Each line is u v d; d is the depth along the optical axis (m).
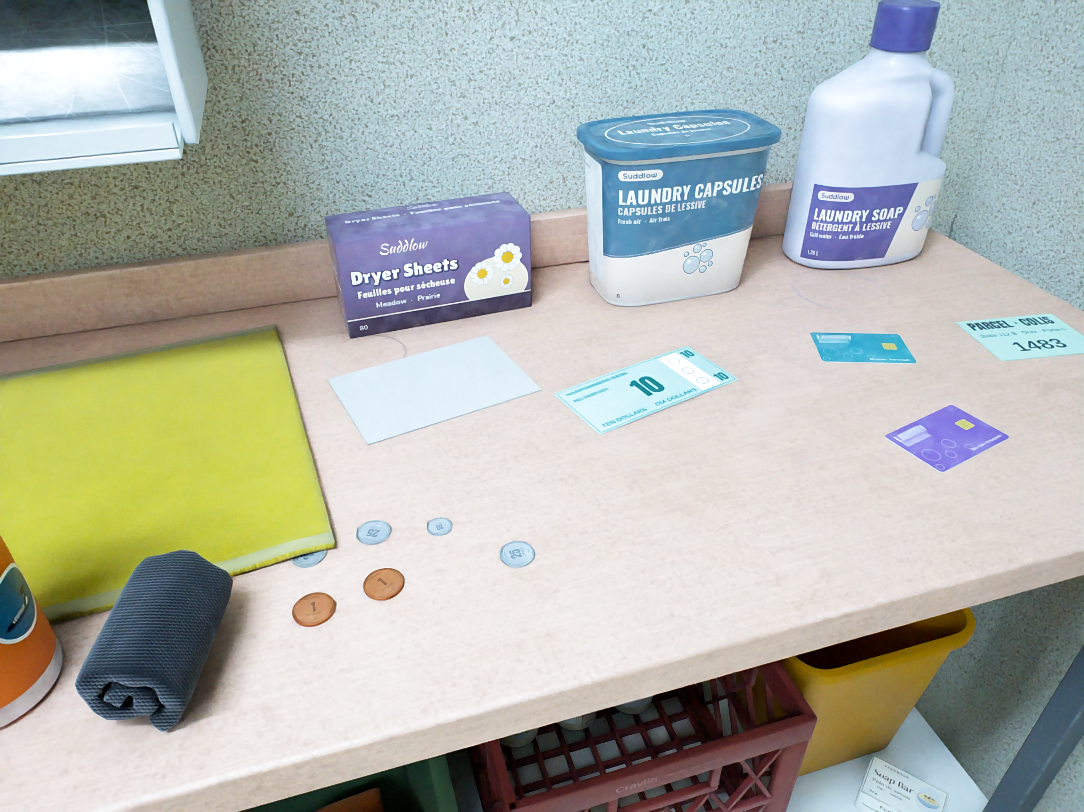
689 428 0.649
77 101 0.591
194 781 0.406
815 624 0.490
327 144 0.777
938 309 0.811
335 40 0.728
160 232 0.777
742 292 0.846
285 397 0.682
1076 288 0.910
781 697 0.857
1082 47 0.853
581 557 0.532
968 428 0.644
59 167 0.515
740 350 0.749
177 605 0.436
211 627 0.447
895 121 0.794
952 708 1.239
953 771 1.055
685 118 0.805
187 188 0.762
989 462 0.610
